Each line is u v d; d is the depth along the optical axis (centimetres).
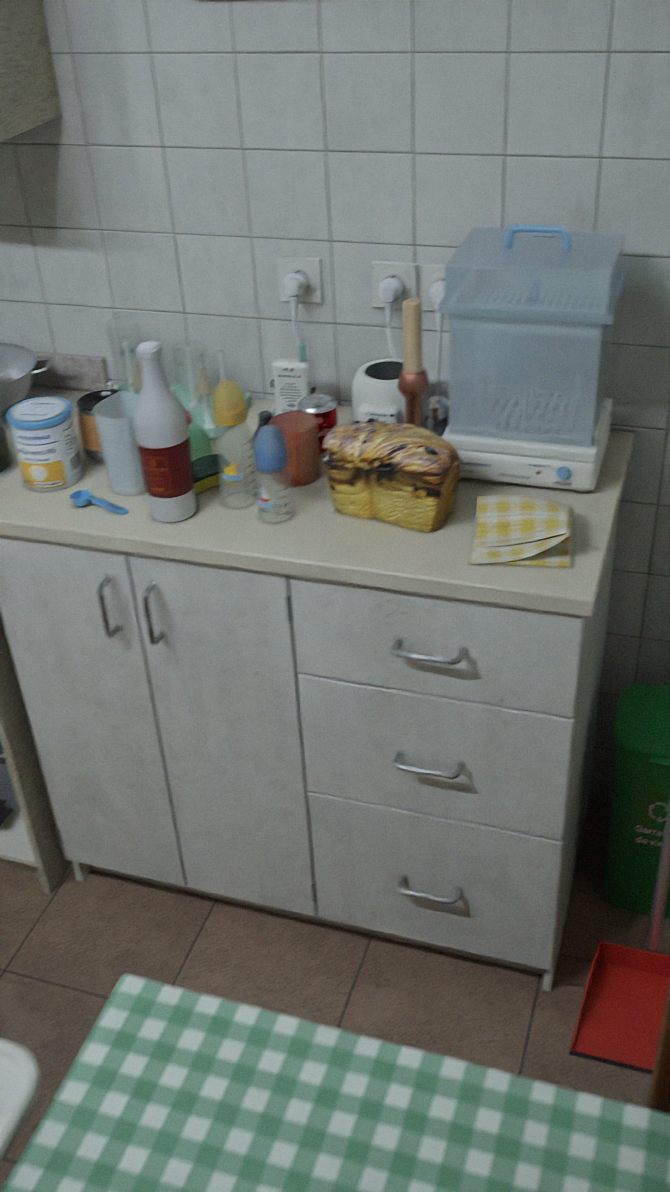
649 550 210.7
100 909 230.4
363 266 197.7
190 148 196.0
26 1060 116.7
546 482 179.6
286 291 199.6
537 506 166.9
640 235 180.2
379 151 186.0
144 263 210.9
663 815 205.6
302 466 184.8
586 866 233.1
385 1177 106.0
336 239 196.5
